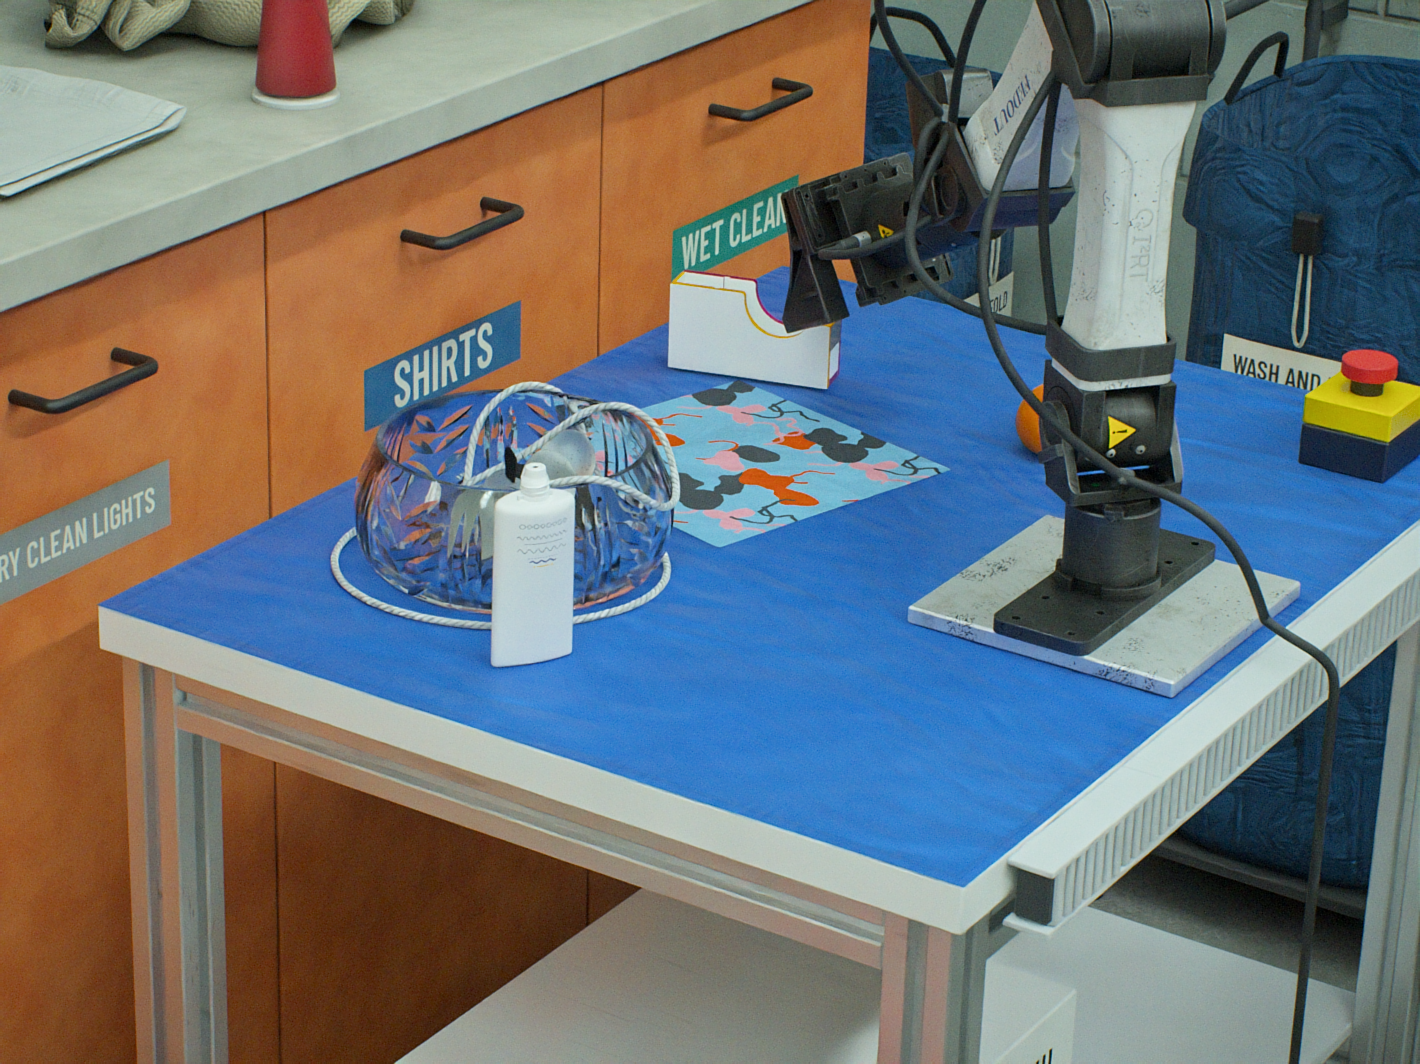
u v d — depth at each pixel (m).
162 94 2.663
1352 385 2.632
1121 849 2.151
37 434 2.414
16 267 2.327
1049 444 2.358
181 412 2.537
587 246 2.926
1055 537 2.478
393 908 2.919
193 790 2.422
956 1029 2.108
